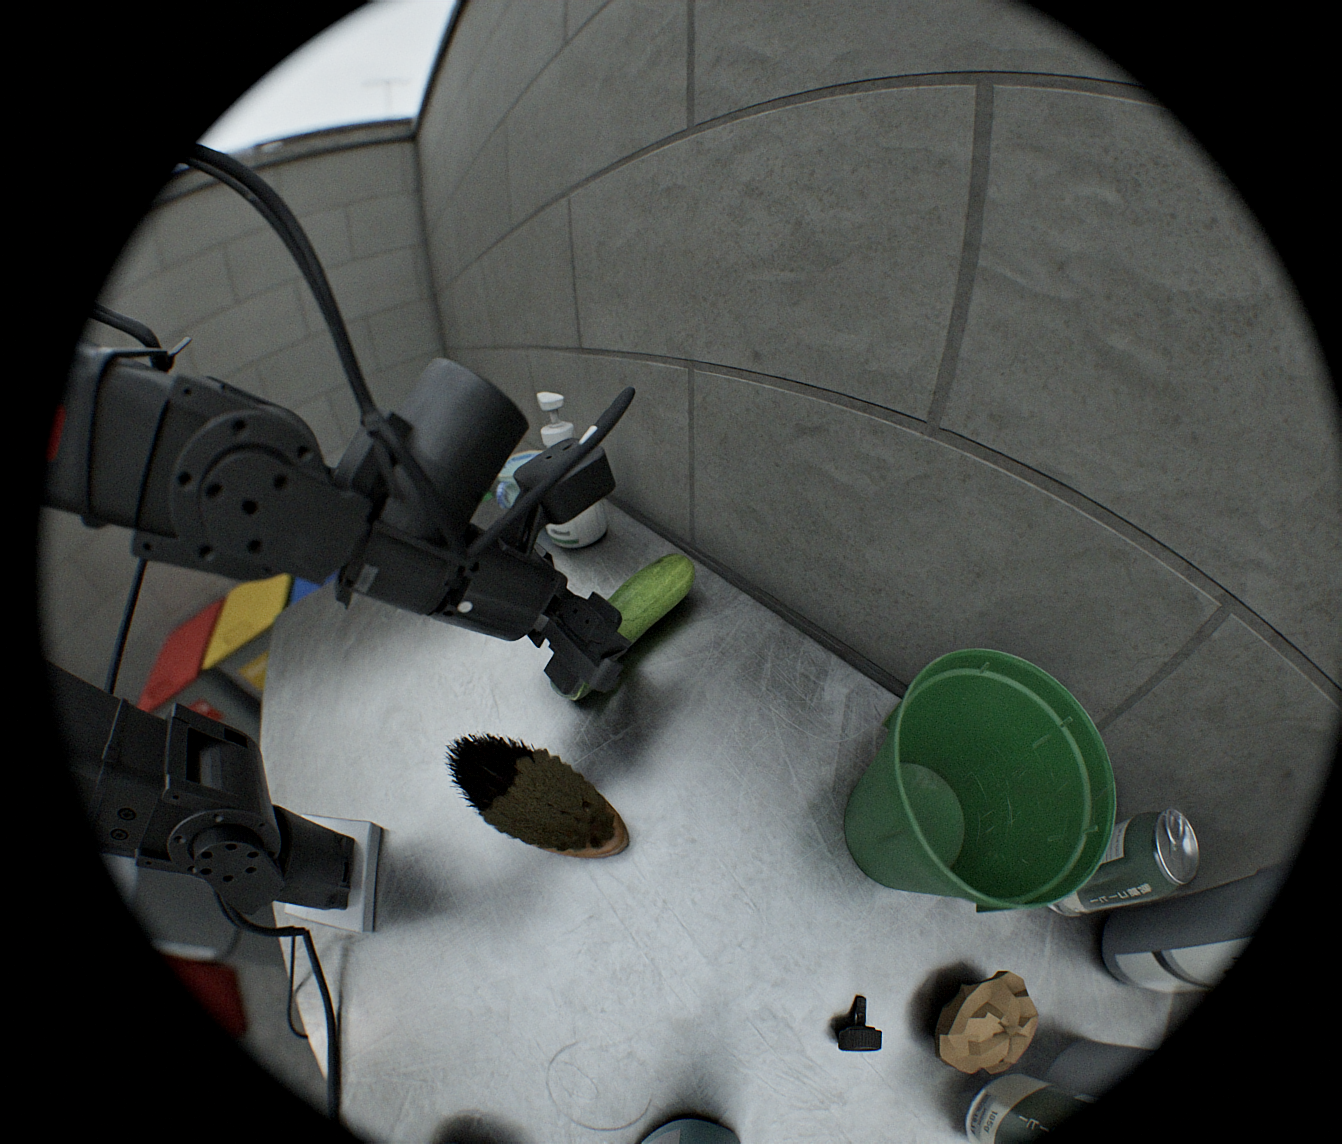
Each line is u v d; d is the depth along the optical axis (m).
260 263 0.381
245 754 0.093
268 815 0.083
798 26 0.064
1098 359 0.091
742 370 0.251
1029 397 0.126
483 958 0.123
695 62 0.108
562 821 0.173
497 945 0.132
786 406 0.241
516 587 0.184
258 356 0.523
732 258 0.202
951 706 0.183
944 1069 0.063
